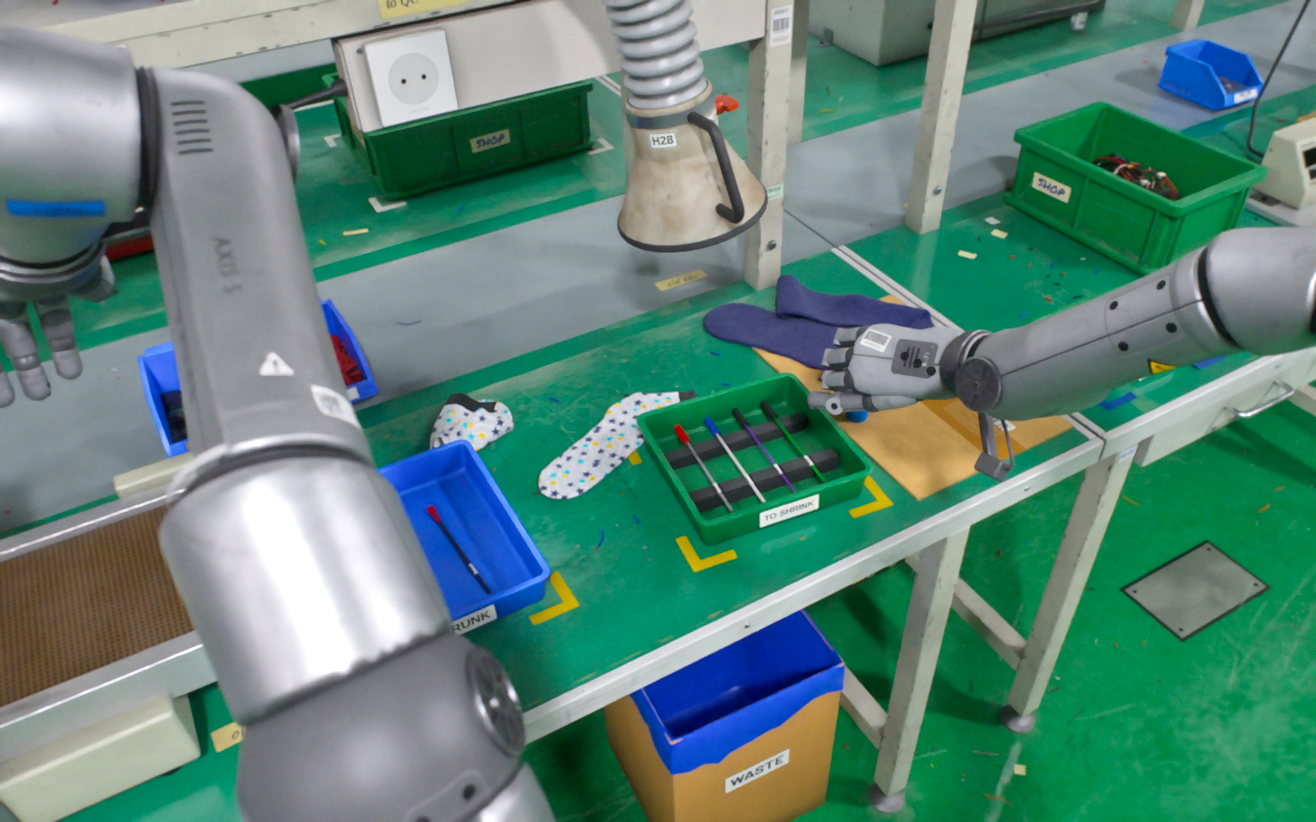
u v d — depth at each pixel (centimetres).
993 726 178.1
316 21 92.9
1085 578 151.8
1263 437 233.9
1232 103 181.1
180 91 41.1
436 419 122.4
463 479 113.6
